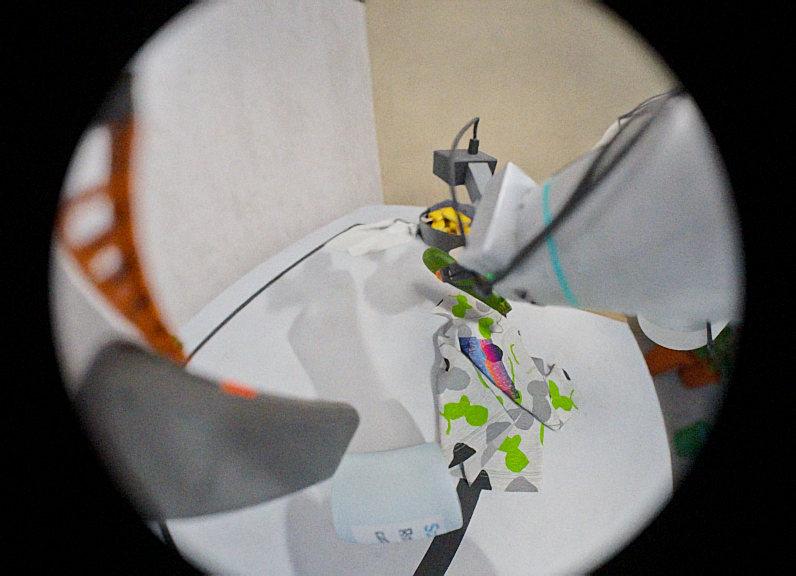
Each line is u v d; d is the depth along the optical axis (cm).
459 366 21.5
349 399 20.6
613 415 9.7
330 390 21.6
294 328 31.3
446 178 16.1
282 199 67.4
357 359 25.8
